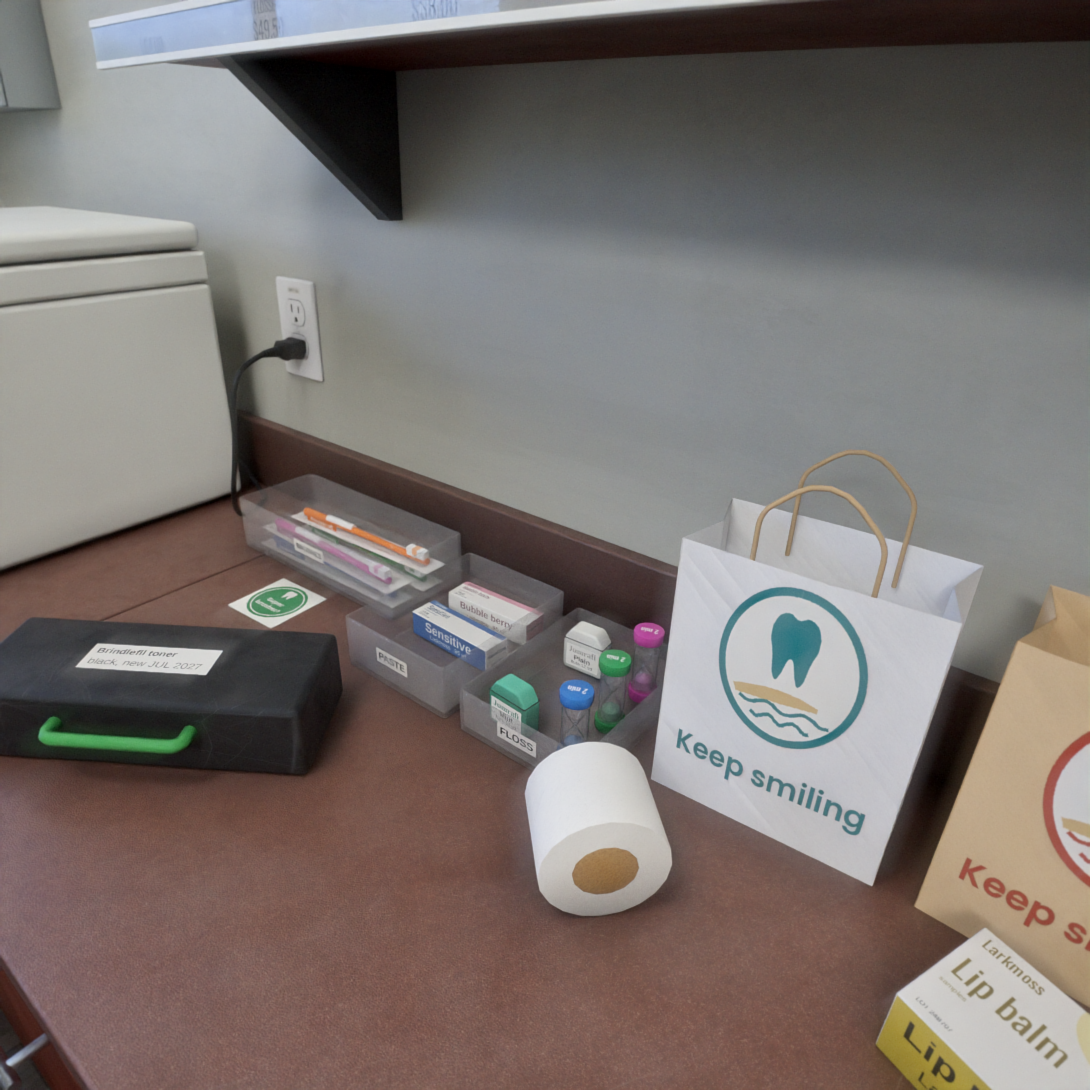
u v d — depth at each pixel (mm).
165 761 548
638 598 685
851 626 422
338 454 895
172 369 865
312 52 554
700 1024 399
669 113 535
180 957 423
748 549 534
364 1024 393
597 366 648
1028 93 408
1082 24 343
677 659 504
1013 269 441
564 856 427
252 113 810
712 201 538
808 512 575
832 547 499
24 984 404
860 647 423
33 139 1147
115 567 815
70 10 962
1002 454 479
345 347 849
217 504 967
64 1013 391
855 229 487
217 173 885
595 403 663
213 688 540
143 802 523
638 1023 398
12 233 708
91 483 832
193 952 426
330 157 646
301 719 529
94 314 781
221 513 944
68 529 827
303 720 533
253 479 1007
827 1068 379
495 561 788
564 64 571
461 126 649
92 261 766
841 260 499
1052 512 472
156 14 527
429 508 825
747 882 480
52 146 1116
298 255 844
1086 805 375
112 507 859
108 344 802
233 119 834
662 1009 405
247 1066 372
